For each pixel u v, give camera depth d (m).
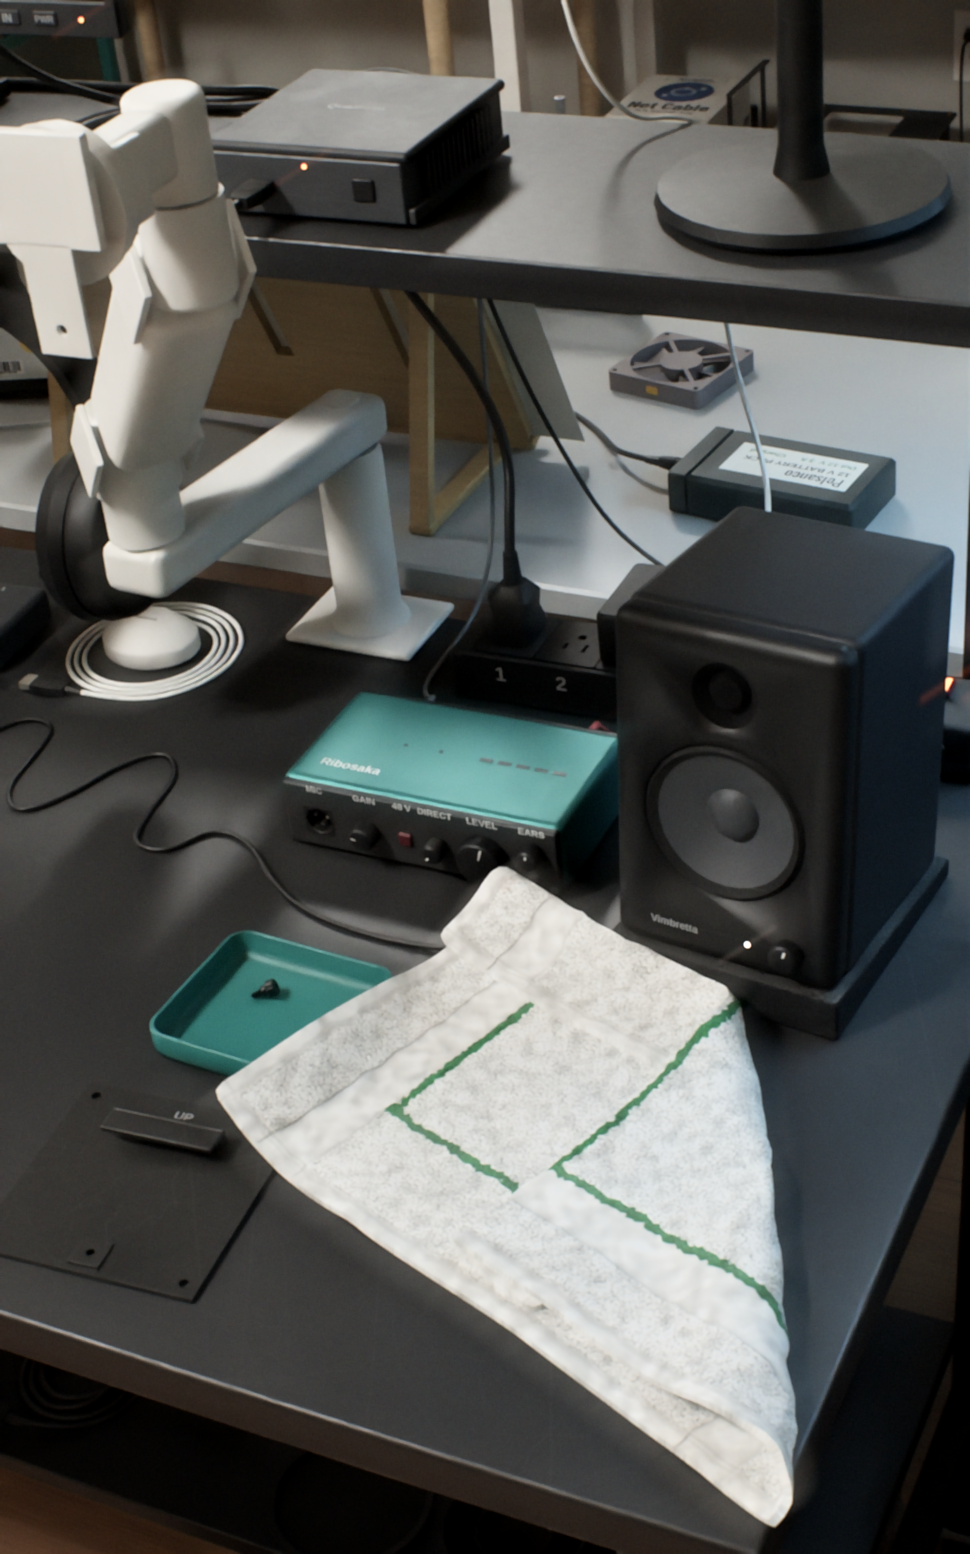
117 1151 1.079
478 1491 0.922
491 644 1.369
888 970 1.144
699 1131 1.041
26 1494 1.857
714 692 1.046
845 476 1.471
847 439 1.581
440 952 1.174
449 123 1.116
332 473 1.344
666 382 1.647
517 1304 0.977
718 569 1.082
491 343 1.502
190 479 1.618
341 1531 1.500
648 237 1.073
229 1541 1.512
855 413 1.614
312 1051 1.093
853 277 1.014
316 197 1.116
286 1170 1.056
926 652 1.092
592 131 1.203
